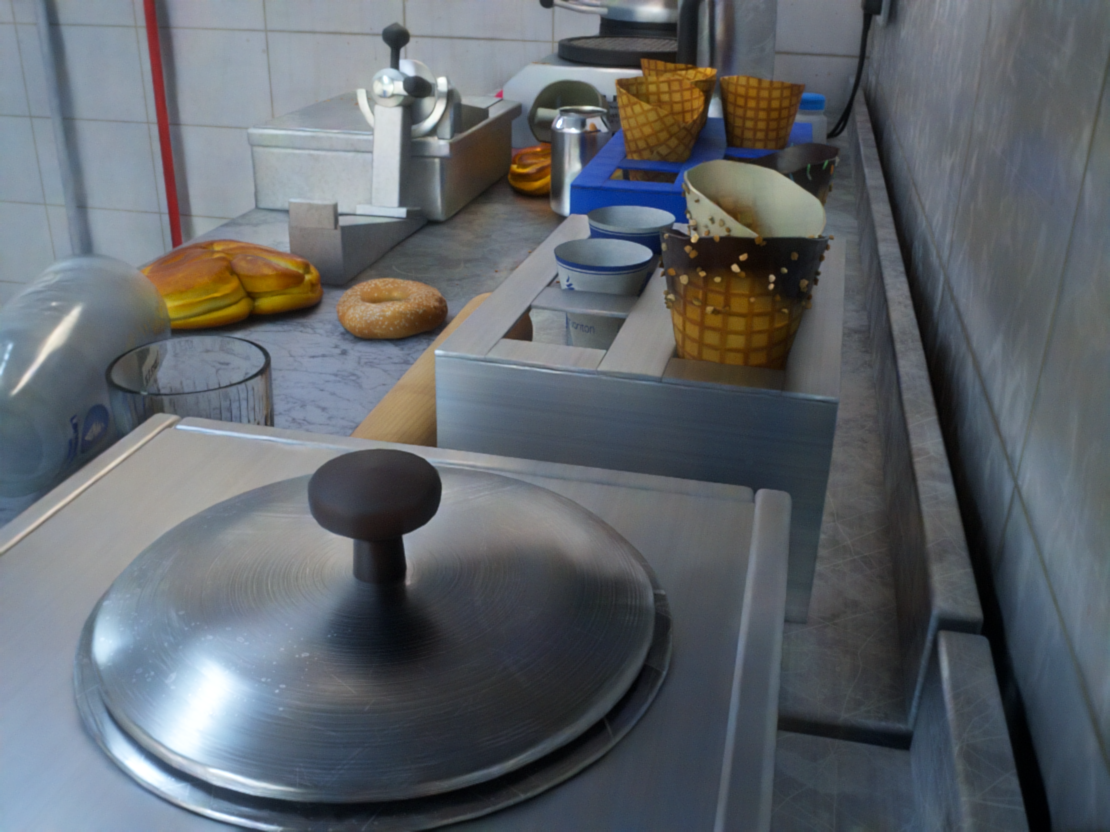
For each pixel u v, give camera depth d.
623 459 0.492
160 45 2.214
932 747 0.379
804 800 0.402
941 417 0.663
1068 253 0.403
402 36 1.058
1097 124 0.381
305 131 1.146
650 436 0.484
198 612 0.257
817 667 0.475
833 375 0.476
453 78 2.103
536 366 0.484
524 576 0.273
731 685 0.256
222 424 0.380
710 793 0.224
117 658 0.246
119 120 2.307
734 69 1.177
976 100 0.660
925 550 0.455
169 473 0.348
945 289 0.706
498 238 1.100
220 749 0.220
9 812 0.214
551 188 1.175
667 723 0.244
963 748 0.343
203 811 0.214
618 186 0.806
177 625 0.252
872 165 1.184
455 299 0.922
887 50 1.483
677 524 0.325
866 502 0.612
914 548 0.481
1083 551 0.342
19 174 2.420
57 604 0.280
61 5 2.227
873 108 1.654
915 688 0.432
